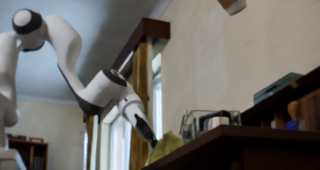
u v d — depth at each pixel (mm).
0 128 1364
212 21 2575
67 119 5664
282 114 1484
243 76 2141
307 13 1680
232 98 2223
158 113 3887
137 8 3583
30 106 5527
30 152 4978
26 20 1453
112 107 4841
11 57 1474
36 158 5085
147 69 3251
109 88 1438
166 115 3135
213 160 853
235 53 2251
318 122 1221
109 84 1434
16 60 1499
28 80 5057
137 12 3645
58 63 1510
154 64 3682
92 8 3563
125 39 4112
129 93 1476
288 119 1486
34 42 1546
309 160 755
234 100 2199
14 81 1480
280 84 1454
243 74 2143
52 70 4783
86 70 4800
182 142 1181
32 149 4986
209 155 804
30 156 4944
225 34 2389
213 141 698
